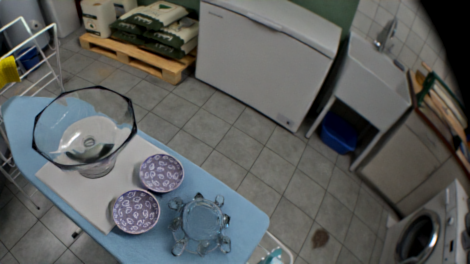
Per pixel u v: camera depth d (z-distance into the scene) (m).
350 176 1.494
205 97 2.035
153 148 0.841
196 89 2.090
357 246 1.277
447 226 0.515
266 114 1.805
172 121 1.975
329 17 1.156
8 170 2.018
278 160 1.677
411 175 0.955
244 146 1.775
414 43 0.631
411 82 0.764
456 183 0.484
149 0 2.349
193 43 2.049
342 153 1.556
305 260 1.350
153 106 2.073
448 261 0.433
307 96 1.380
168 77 2.121
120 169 0.829
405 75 0.831
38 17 2.359
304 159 1.638
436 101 0.511
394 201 1.199
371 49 0.975
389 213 1.270
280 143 1.732
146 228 0.716
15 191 1.943
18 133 0.981
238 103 1.957
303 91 1.380
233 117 1.902
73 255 1.655
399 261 0.878
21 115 1.024
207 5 1.432
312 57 1.142
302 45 1.140
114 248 0.726
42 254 1.693
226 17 1.408
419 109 0.672
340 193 1.464
